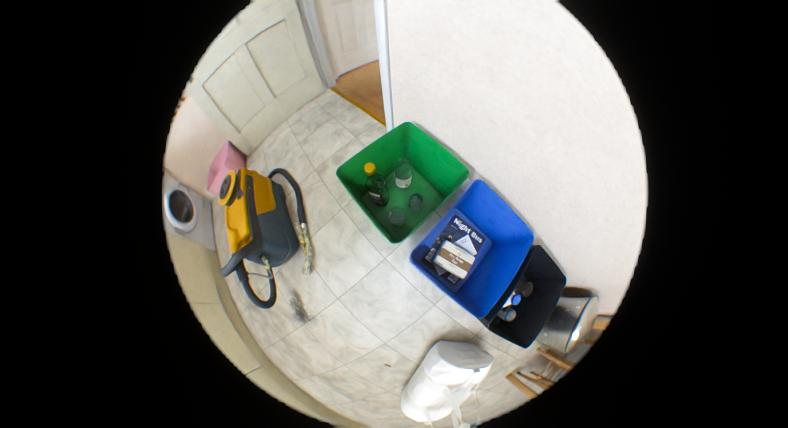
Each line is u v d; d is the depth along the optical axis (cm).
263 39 29.8
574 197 21.6
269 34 30.2
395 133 54.8
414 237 64.6
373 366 38.6
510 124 28.1
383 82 49.0
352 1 52.1
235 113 51.3
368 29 90.4
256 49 31.8
